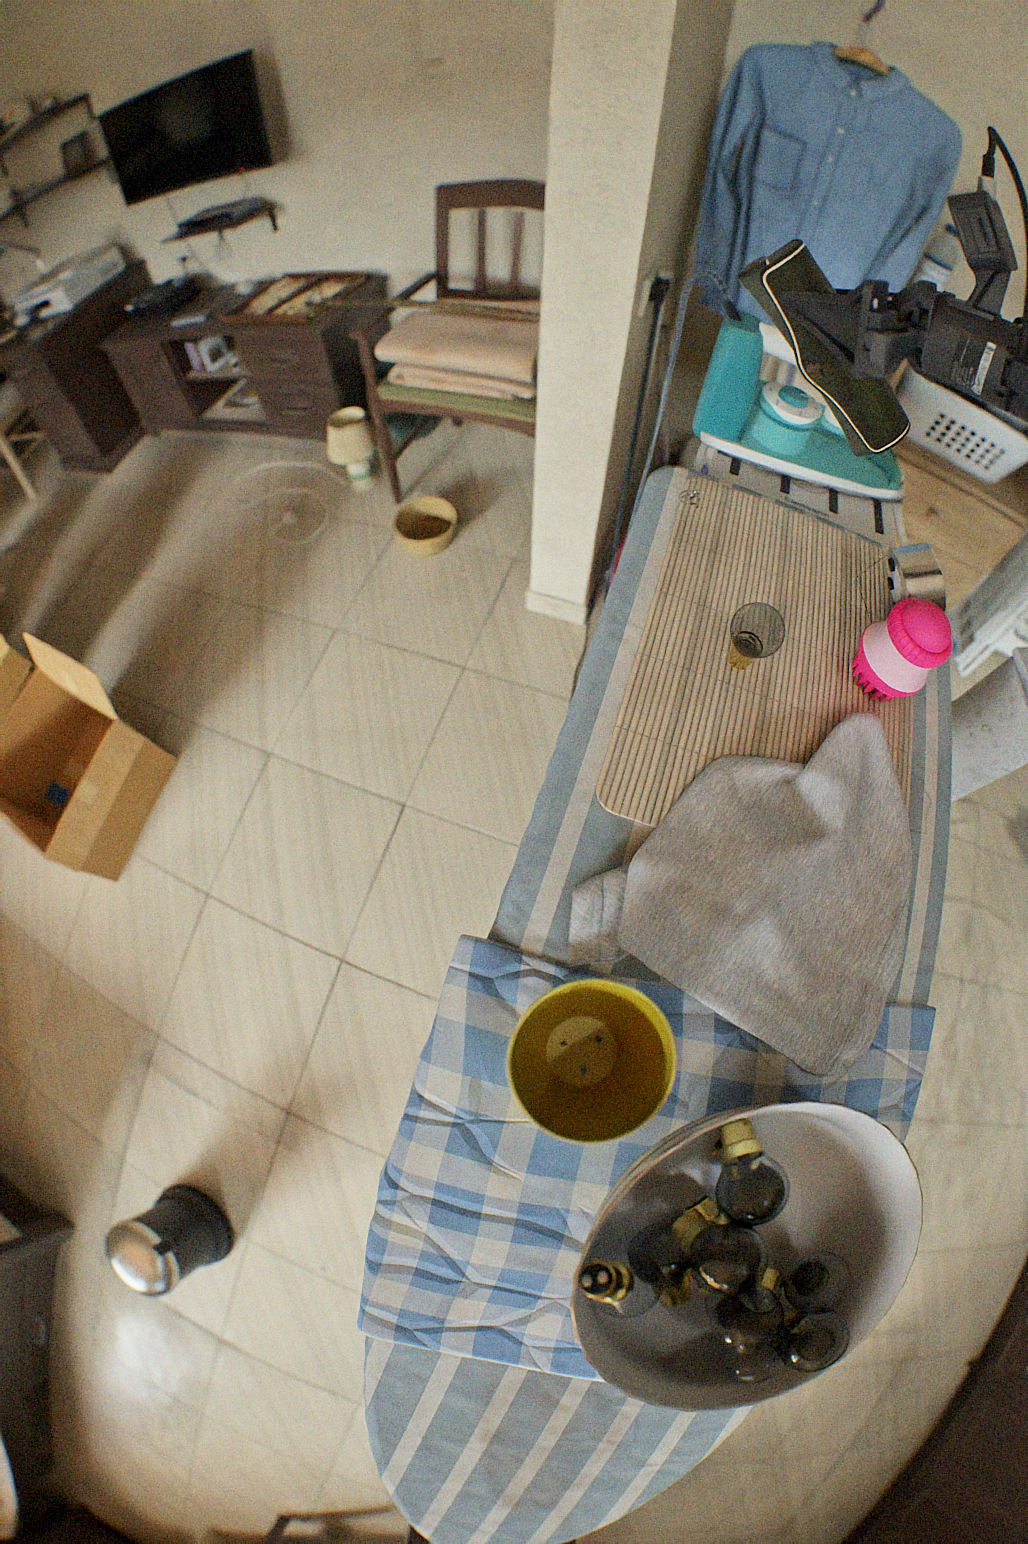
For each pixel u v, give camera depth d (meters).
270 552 1.627
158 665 1.476
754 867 0.377
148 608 1.551
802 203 0.696
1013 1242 0.884
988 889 1.298
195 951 1.197
